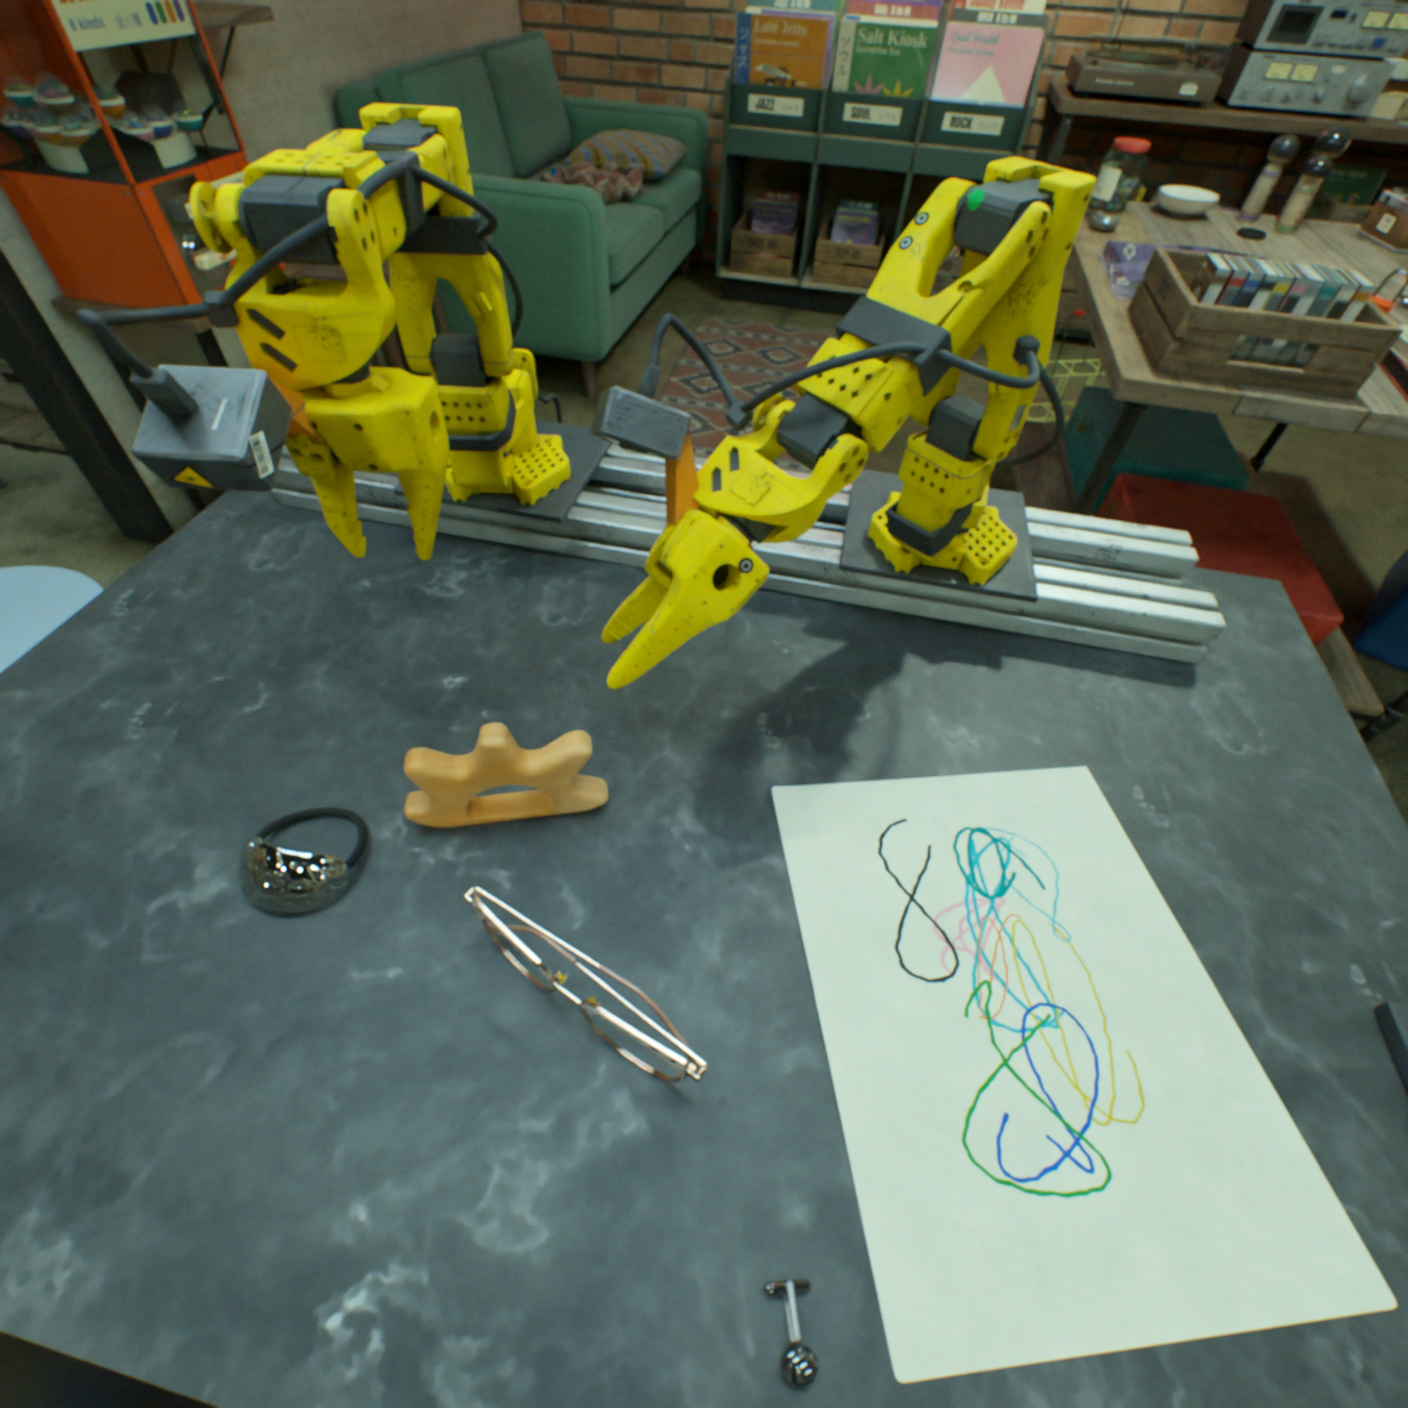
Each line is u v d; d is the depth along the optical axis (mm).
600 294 2152
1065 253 358
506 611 558
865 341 358
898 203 3031
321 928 382
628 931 388
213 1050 340
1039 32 2366
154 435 265
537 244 2065
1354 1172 324
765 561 566
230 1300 281
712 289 3179
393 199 313
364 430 327
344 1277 286
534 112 2628
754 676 520
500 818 424
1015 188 343
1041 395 2585
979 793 457
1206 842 440
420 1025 351
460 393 482
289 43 1880
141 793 434
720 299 3101
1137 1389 273
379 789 443
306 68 1948
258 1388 264
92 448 1618
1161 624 527
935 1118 332
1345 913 411
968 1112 334
